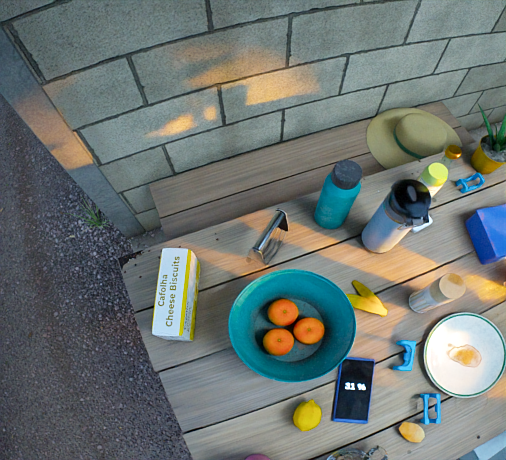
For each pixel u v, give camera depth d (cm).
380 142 136.9
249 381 78.6
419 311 83.1
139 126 106.8
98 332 154.6
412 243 90.7
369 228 82.5
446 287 69.1
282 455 72.3
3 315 156.6
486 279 86.7
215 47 89.4
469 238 91.1
